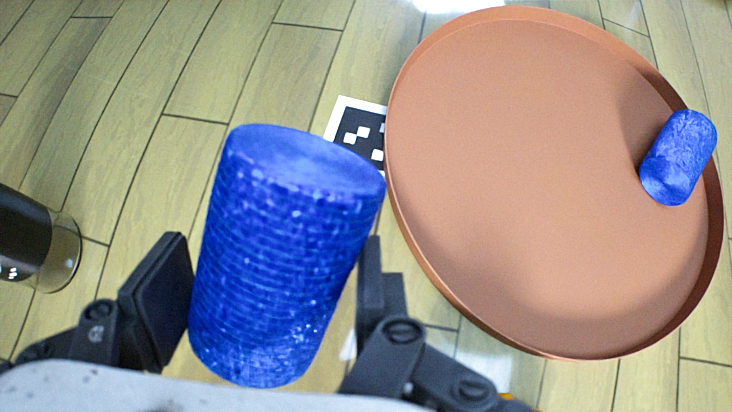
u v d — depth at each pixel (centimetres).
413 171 28.5
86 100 30.3
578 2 35.9
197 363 24.0
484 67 31.8
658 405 23.4
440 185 28.2
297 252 10.4
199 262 12.0
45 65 31.8
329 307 12.5
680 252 27.2
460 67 31.6
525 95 31.0
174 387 6.7
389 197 27.7
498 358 24.7
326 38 32.4
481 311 25.5
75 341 8.2
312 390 23.8
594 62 32.9
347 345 24.8
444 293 25.3
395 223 27.4
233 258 10.7
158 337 11.0
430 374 9.0
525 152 29.3
